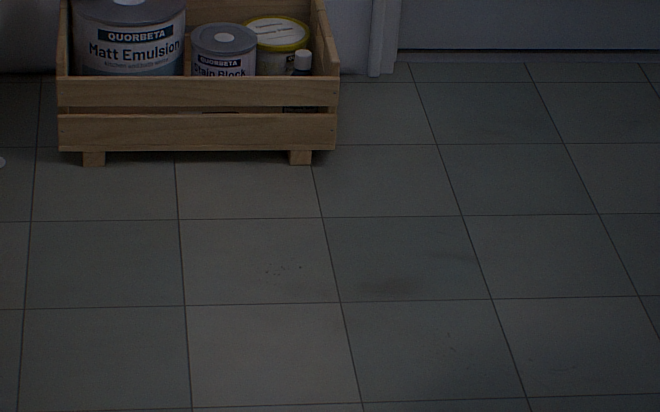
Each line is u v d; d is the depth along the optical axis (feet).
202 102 7.164
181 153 7.441
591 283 6.741
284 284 6.578
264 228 6.934
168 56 7.415
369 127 7.781
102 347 6.130
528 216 7.170
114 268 6.594
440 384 6.076
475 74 8.354
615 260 6.907
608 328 6.468
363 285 6.611
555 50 8.670
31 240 6.730
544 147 7.729
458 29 8.471
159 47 7.346
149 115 7.173
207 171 7.316
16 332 6.174
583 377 6.175
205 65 7.410
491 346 6.308
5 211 6.909
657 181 7.521
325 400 5.946
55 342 6.137
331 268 6.703
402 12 8.371
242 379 6.020
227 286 6.538
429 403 5.973
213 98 7.160
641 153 7.744
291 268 6.683
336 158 7.500
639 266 6.879
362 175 7.381
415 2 8.348
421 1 8.350
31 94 7.834
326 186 7.274
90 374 5.983
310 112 7.378
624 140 7.846
